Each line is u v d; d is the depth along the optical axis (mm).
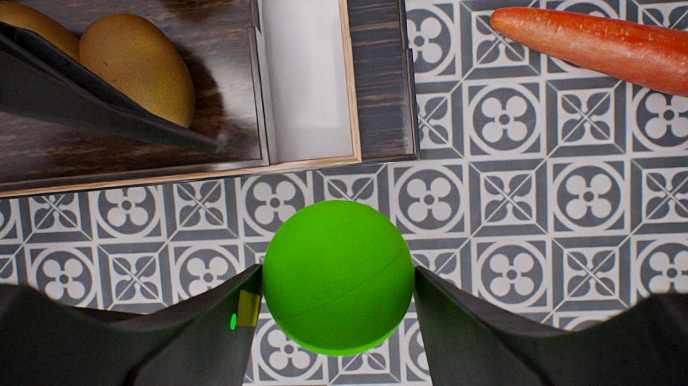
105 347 57
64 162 237
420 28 282
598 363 51
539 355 65
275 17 252
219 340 104
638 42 241
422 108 286
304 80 255
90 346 53
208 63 228
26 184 216
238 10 225
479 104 284
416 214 293
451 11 280
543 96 282
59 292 310
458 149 288
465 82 284
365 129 283
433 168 289
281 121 257
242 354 127
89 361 53
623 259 289
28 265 309
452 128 287
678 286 288
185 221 301
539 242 290
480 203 290
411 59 260
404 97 280
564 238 289
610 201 286
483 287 295
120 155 235
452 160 288
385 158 263
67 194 303
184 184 298
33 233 307
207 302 100
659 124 280
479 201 290
